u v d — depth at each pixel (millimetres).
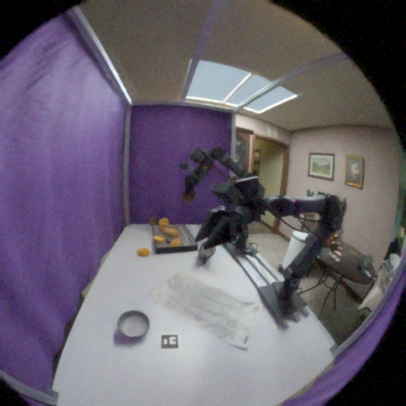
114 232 965
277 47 338
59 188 373
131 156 1096
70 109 319
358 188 862
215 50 645
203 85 1368
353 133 677
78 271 483
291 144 2245
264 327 363
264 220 3527
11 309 122
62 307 327
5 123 95
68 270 420
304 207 326
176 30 420
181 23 332
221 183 359
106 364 235
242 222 342
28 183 224
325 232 318
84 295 1227
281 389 113
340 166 1155
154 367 256
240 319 417
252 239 2709
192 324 413
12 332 91
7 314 104
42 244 284
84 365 206
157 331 382
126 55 705
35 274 247
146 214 1268
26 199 224
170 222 1316
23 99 112
